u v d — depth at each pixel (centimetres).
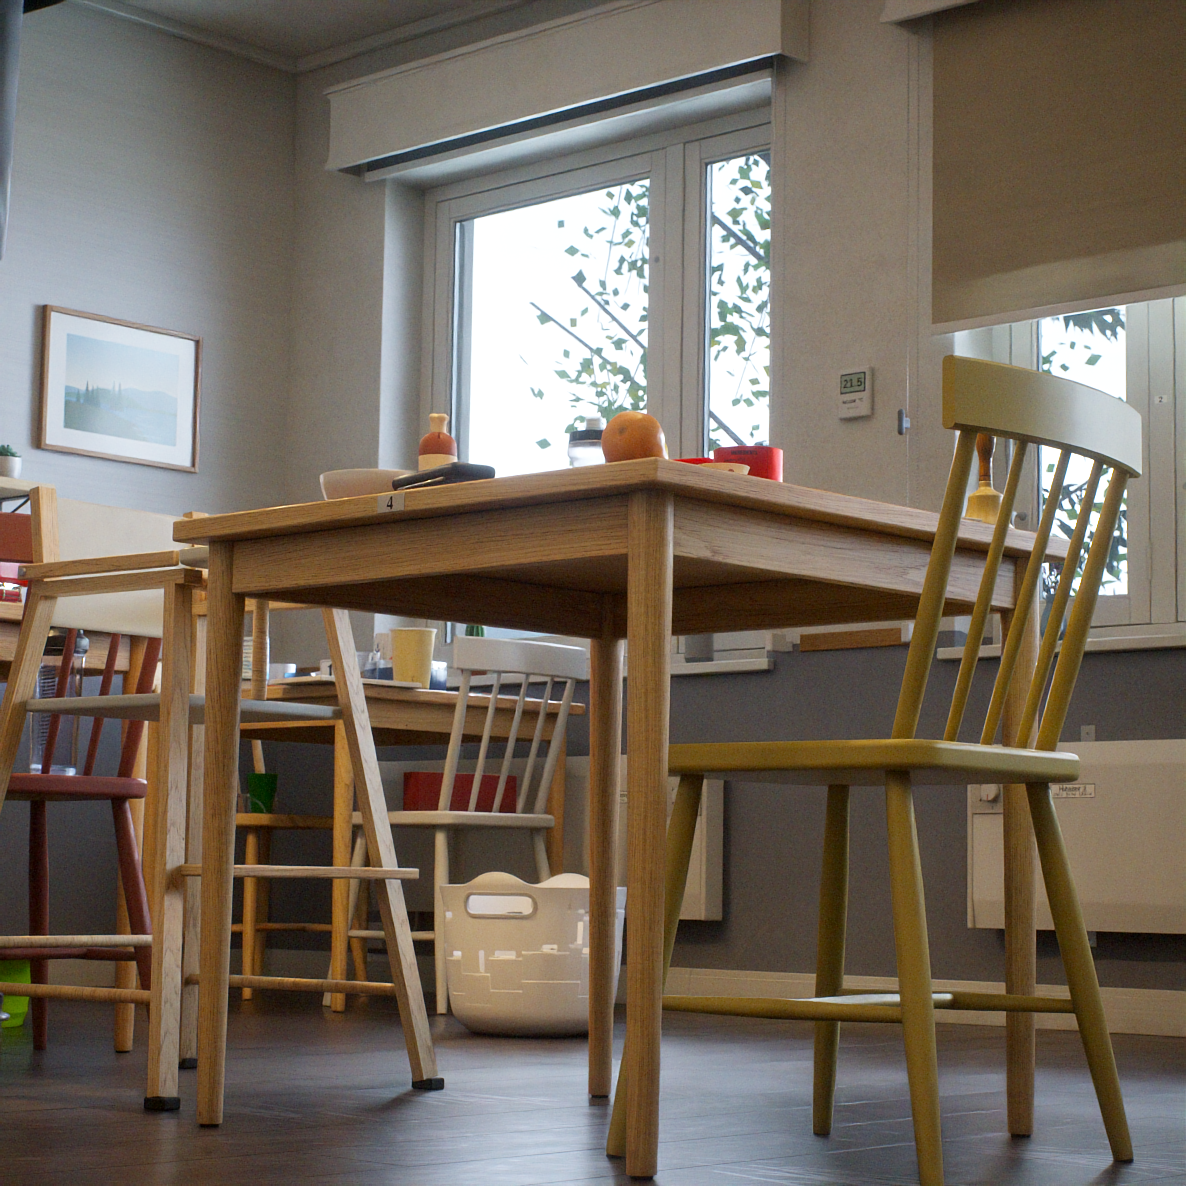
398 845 685.3
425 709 601.4
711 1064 429.4
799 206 624.0
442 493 285.2
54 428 686.4
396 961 371.2
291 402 747.7
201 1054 309.7
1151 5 556.9
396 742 673.0
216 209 733.8
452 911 499.4
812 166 622.4
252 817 631.0
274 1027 514.2
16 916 669.0
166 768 344.1
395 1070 404.6
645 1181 260.2
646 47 648.4
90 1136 295.6
